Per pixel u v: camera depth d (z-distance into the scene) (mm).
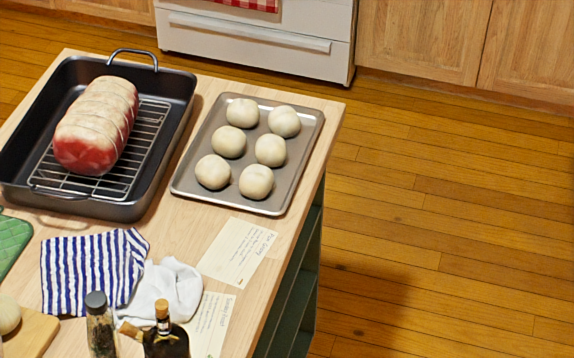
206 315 1591
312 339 2669
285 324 2251
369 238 2958
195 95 2025
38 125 1899
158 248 1701
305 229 2141
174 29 3469
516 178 3172
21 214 1757
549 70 3212
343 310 2747
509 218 3034
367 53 3384
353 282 2826
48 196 1662
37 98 1890
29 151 1870
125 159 1833
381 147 3274
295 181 1810
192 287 1606
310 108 1972
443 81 3372
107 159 1754
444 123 3375
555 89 3258
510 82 3291
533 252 2928
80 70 2009
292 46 3364
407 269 2867
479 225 3008
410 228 2993
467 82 3344
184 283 1613
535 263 2895
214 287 1637
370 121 3375
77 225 1739
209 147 1901
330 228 2987
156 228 1737
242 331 1569
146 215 1761
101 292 1371
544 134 3341
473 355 2639
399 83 3532
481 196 3105
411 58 3353
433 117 3398
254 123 1930
